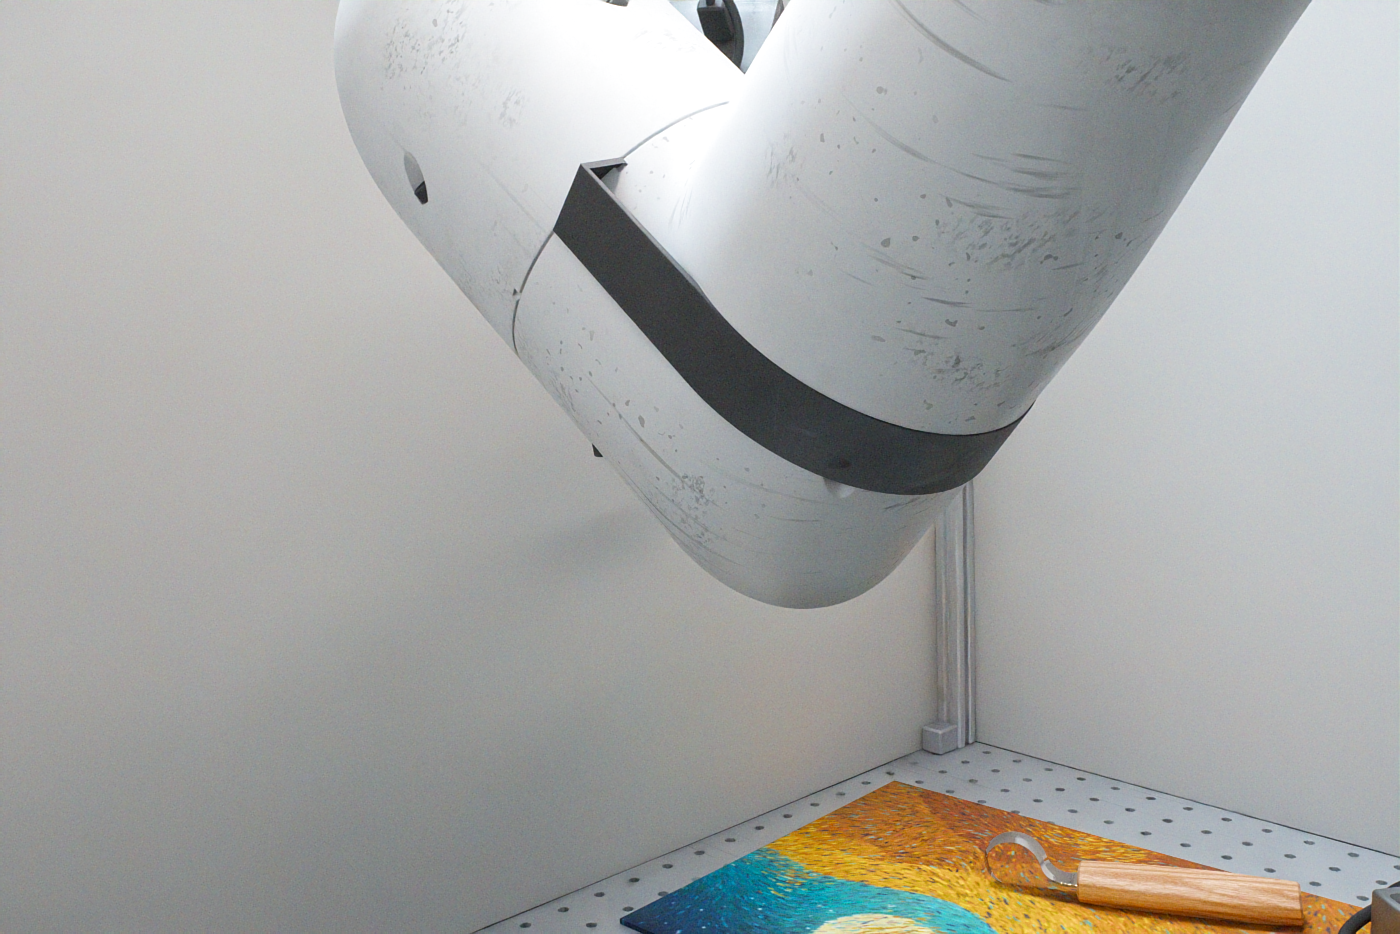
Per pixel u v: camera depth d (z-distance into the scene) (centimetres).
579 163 34.1
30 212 53.4
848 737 89.8
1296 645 77.6
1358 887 71.4
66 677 55.7
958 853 77.2
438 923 69.1
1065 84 25.3
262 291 60.2
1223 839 78.2
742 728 82.9
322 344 62.3
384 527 65.2
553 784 73.4
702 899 72.8
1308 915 67.9
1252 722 80.3
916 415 30.5
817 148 27.9
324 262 62.1
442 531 67.4
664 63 35.4
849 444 31.1
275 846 62.7
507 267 35.6
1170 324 81.1
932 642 95.1
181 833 59.6
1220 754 82.1
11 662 54.2
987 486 92.8
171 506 58.2
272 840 62.5
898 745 93.4
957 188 26.8
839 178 27.8
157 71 56.3
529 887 72.8
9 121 52.6
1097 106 25.5
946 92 26.0
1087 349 85.6
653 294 32.2
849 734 89.8
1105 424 85.3
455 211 36.4
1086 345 85.6
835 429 30.8
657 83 34.9
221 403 59.3
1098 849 76.9
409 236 64.9
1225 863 75.0
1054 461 88.5
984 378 30.0
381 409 64.6
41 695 55.1
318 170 61.5
